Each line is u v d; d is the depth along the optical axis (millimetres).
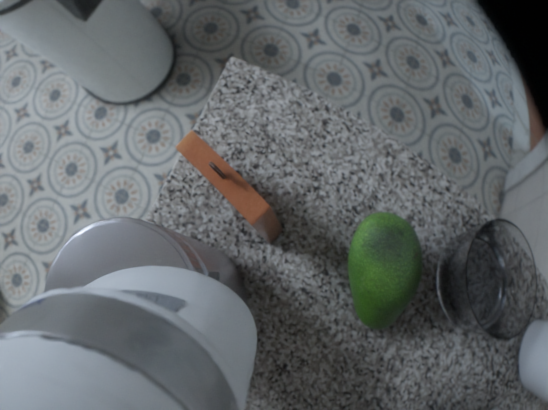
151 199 1351
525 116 551
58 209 1534
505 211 680
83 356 83
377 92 934
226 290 138
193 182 385
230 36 1169
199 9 1213
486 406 232
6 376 78
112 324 93
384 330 296
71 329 91
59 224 1534
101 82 1221
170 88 1295
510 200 647
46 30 922
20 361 82
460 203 247
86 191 1473
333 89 1012
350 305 313
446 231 259
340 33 966
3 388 75
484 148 734
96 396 75
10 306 1657
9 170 1650
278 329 348
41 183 1571
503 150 681
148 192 1355
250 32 1131
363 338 307
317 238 327
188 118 1270
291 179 336
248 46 1141
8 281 1660
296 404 339
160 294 128
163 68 1245
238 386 103
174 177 394
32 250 1598
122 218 251
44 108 1558
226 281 292
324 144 317
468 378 247
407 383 283
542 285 187
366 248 247
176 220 395
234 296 138
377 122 949
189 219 389
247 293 362
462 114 766
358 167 302
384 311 257
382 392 296
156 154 1335
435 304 268
